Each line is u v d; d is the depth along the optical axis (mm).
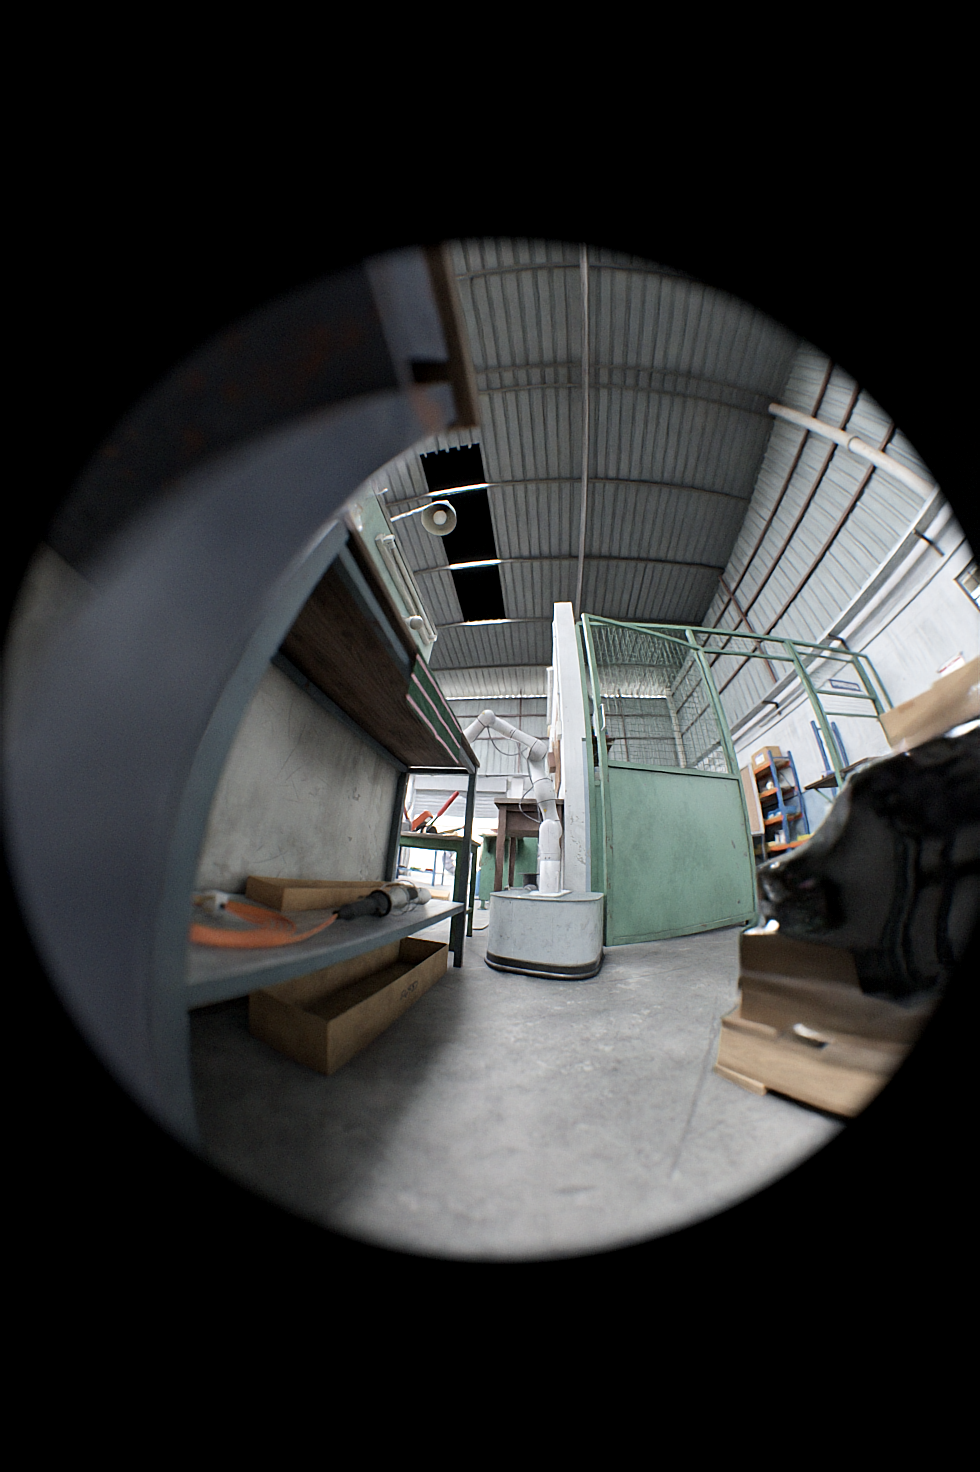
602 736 1478
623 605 5922
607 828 1288
